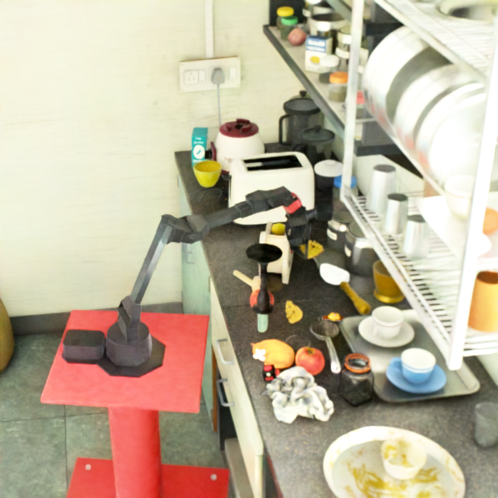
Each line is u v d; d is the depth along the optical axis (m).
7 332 3.601
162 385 2.422
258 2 3.206
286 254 2.495
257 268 2.675
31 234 3.638
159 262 3.724
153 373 2.471
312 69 2.756
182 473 3.056
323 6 2.922
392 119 1.970
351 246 2.565
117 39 3.255
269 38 3.135
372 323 2.360
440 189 1.803
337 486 1.892
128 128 3.426
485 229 1.600
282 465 1.961
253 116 3.420
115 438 2.651
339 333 2.360
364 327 2.344
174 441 3.214
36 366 3.671
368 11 2.189
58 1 3.180
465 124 1.745
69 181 3.528
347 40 2.649
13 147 3.448
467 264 1.541
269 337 2.371
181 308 3.826
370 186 2.148
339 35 2.674
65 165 3.493
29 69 3.299
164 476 3.051
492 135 1.424
